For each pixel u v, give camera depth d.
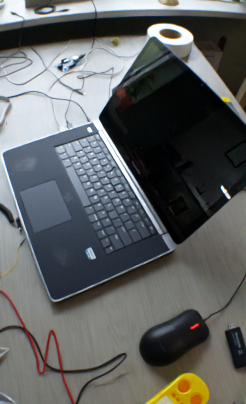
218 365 0.466
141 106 0.609
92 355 0.468
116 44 0.946
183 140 0.535
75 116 0.753
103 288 0.530
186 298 0.528
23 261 0.547
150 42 0.584
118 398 0.433
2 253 0.552
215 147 0.488
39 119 0.743
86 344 0.477
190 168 0.526
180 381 0.435
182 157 0.538
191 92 0.518
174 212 0.555
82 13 0.911
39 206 0.591
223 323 0.506
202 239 0.592
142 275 0.547
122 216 0.589
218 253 0.577
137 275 0.547
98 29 1.122
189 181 0.529
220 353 0.478
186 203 0.535
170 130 0.556
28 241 0.569
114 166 0.652
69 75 0.847
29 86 0.814
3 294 0.511
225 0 1.054
